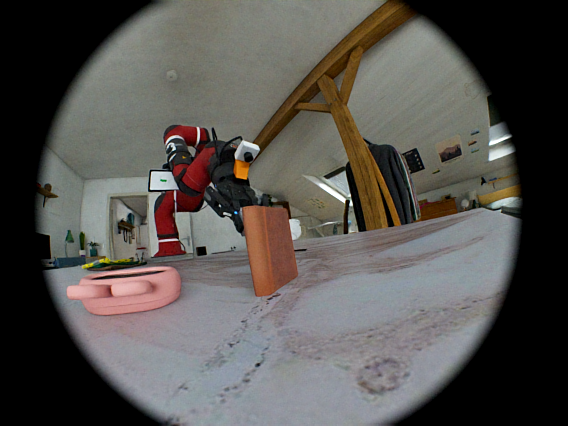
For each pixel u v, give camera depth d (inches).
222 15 22.22
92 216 68.83
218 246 120.65
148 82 34.92
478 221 6.65
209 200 9.82
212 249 117.45
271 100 61.86
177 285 6.12
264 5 21.37
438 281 3.19
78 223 59.47
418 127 53.01
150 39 21.01
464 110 32.85
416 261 5.52
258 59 40.23
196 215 116.52
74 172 53.66
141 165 83.03
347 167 50.40
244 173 11.36
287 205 157.06
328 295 5.15
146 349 2.25
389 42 27.87
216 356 2.46
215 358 2.39
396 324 2.40
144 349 2.22
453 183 71.57
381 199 37.36
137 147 65.57
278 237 7.84
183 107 53.20
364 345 2.18
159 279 5.24
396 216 35.36
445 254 4.74
